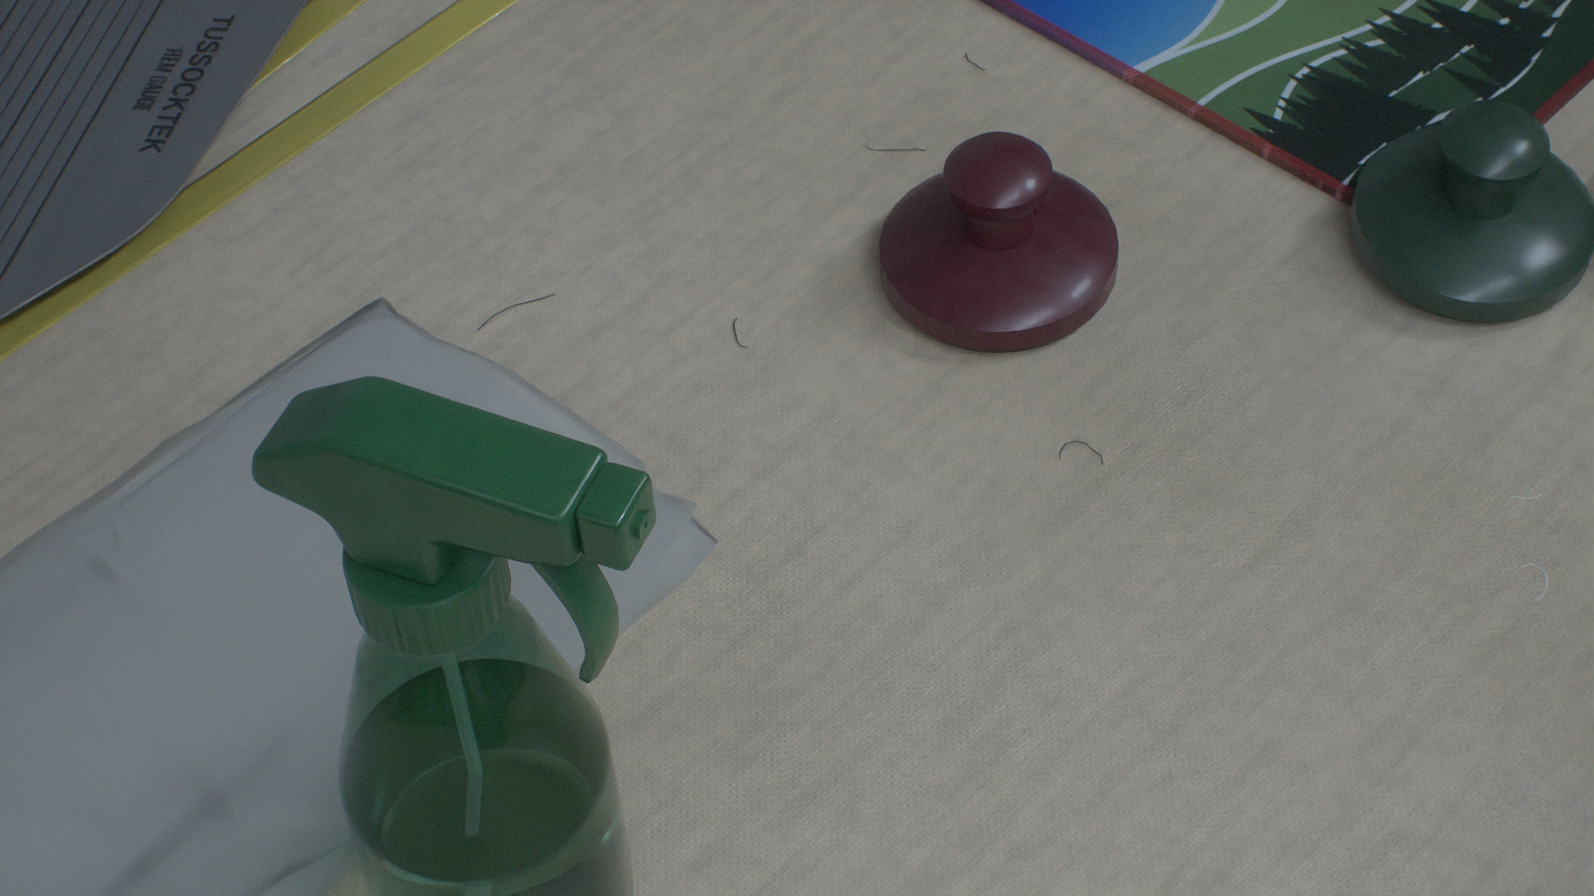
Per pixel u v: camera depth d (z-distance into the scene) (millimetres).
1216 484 809
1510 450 811
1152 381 836
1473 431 816
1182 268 865
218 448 841
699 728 765
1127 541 798
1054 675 769
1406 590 781
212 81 933
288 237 897
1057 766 750
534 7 963
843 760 756
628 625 789
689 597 794
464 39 954
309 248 893
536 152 916
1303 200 881
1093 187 890
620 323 864
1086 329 851
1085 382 837
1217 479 810
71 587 810
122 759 770
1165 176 891
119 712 780
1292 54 919
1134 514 804
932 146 906
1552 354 834
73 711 781
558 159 913
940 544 801
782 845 739
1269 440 819
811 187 898
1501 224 839
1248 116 901
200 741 772
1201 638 775
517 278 879
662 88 932
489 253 887
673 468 825
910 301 845
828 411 836
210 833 753
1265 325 848
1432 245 837
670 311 866
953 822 741
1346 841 730
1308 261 864
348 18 965
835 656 778
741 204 894
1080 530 801
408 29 959
